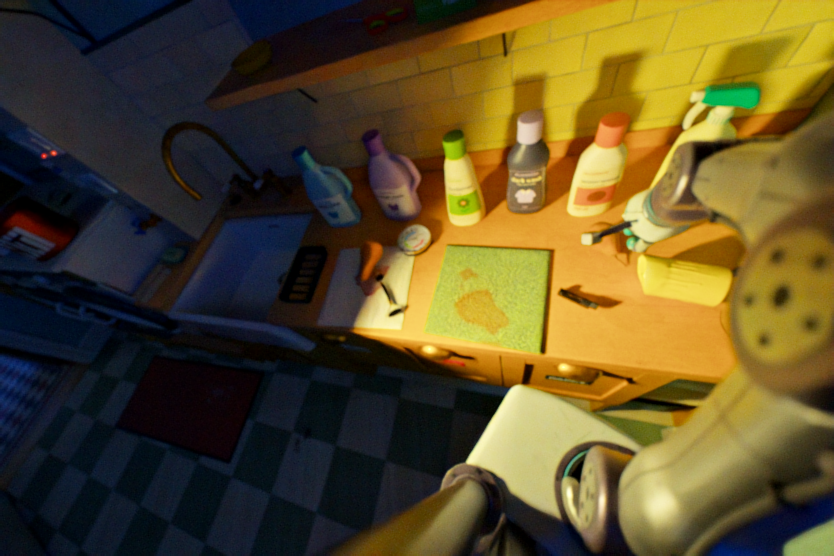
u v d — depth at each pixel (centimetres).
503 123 81.2
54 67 86.1
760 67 59.5
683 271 53.3
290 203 118.5
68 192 137.9
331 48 55.7
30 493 206.4
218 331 119.5
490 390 132.8
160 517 166.8
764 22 53.9
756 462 14.5
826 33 53.4
